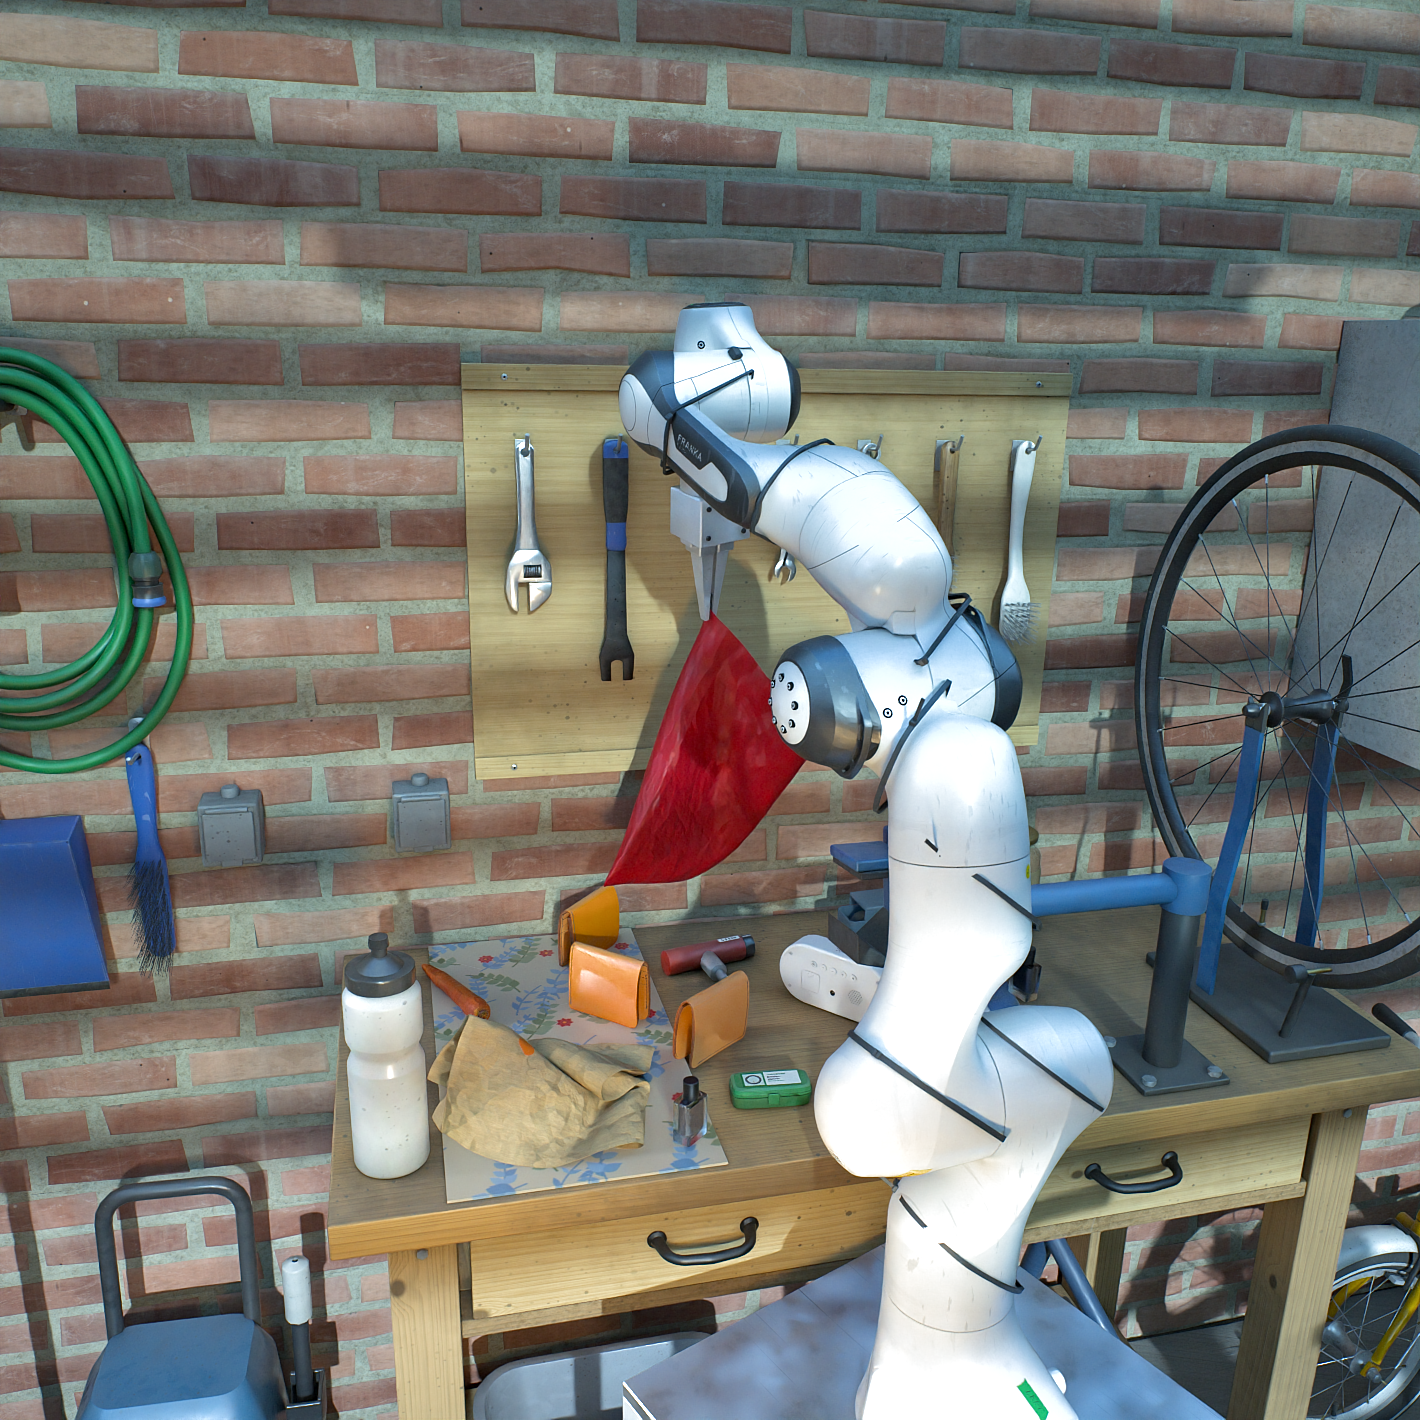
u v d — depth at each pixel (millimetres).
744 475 1096
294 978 1661
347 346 1460
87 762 1478
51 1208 1668
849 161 1542
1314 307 1756
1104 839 1923
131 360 1410
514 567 1524
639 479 1569
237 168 1382
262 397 1456
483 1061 1280
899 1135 934
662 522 1591
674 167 1497
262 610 1524
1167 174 1647
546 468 1537
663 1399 1117
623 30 1441
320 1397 1631
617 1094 1336
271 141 1385
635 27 1442
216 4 1334
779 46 1484
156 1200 1703
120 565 1433
